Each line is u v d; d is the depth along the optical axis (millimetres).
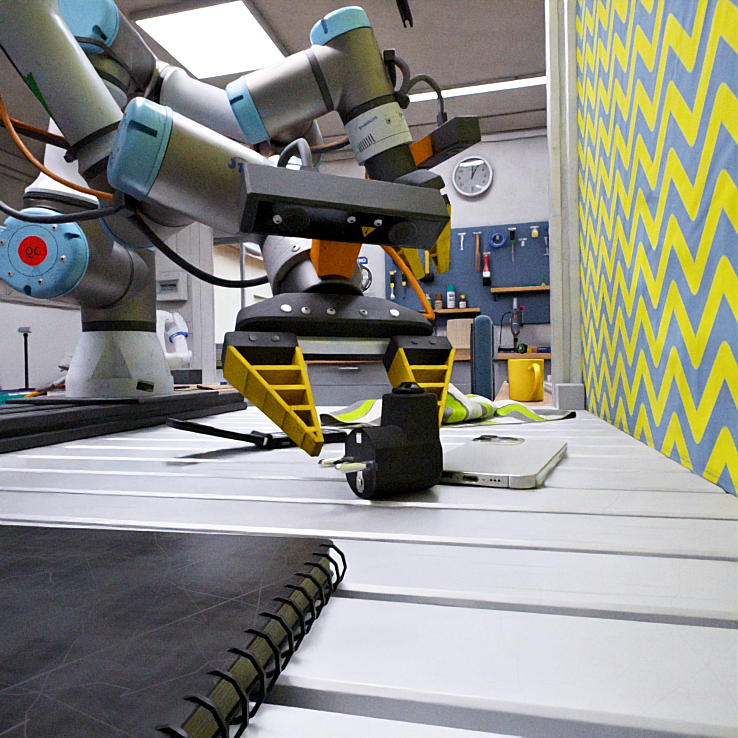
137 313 702
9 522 256
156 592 143
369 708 119
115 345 685
